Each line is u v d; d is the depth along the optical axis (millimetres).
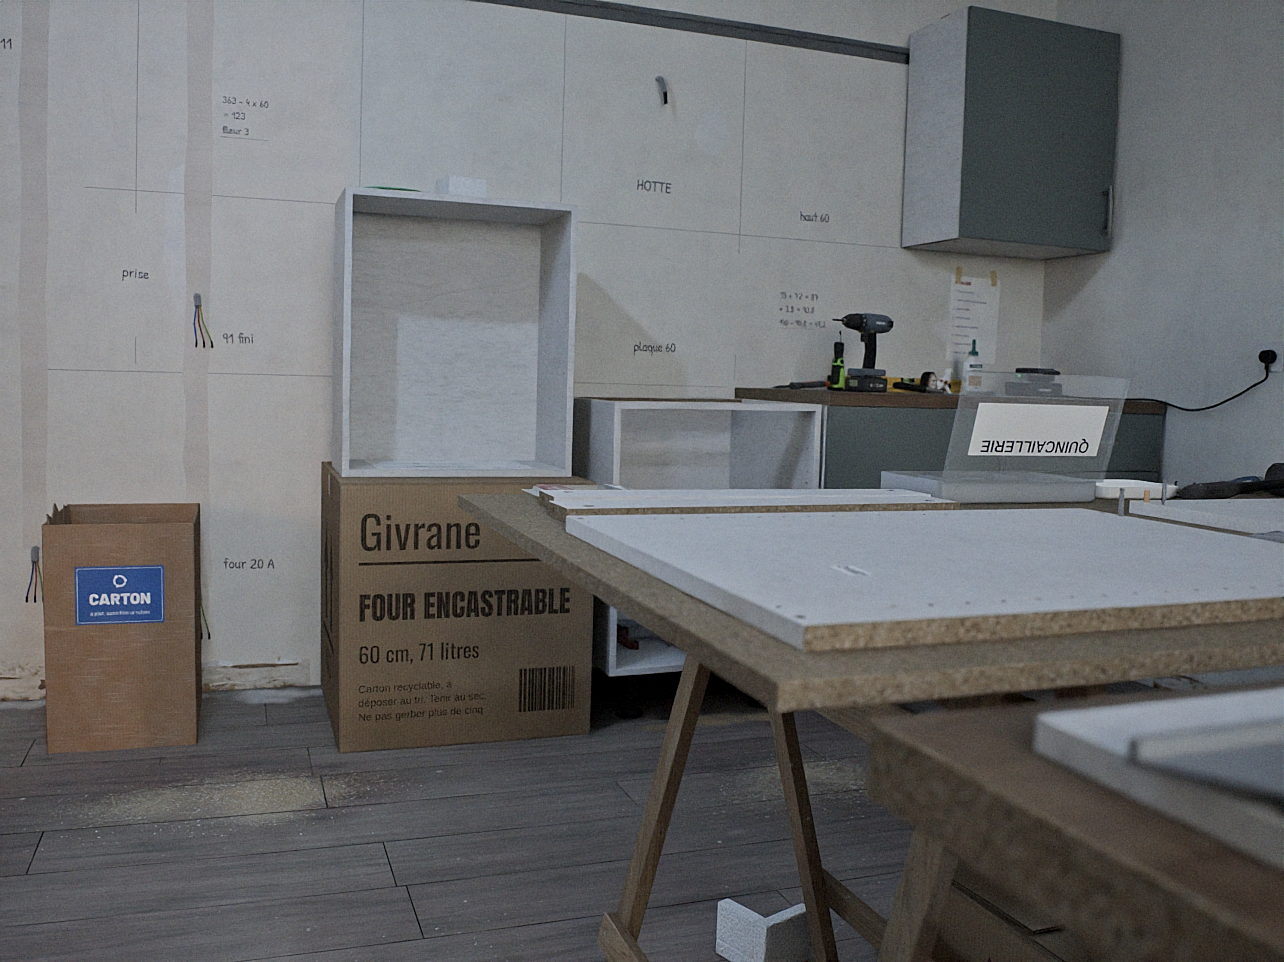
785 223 3636
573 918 1902
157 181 2992
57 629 2573
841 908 1587
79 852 2072
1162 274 3475
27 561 2968
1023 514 1391
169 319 3035
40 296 2920
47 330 2934
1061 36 3520
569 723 2874
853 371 3280
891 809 497
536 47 3308
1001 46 3447
